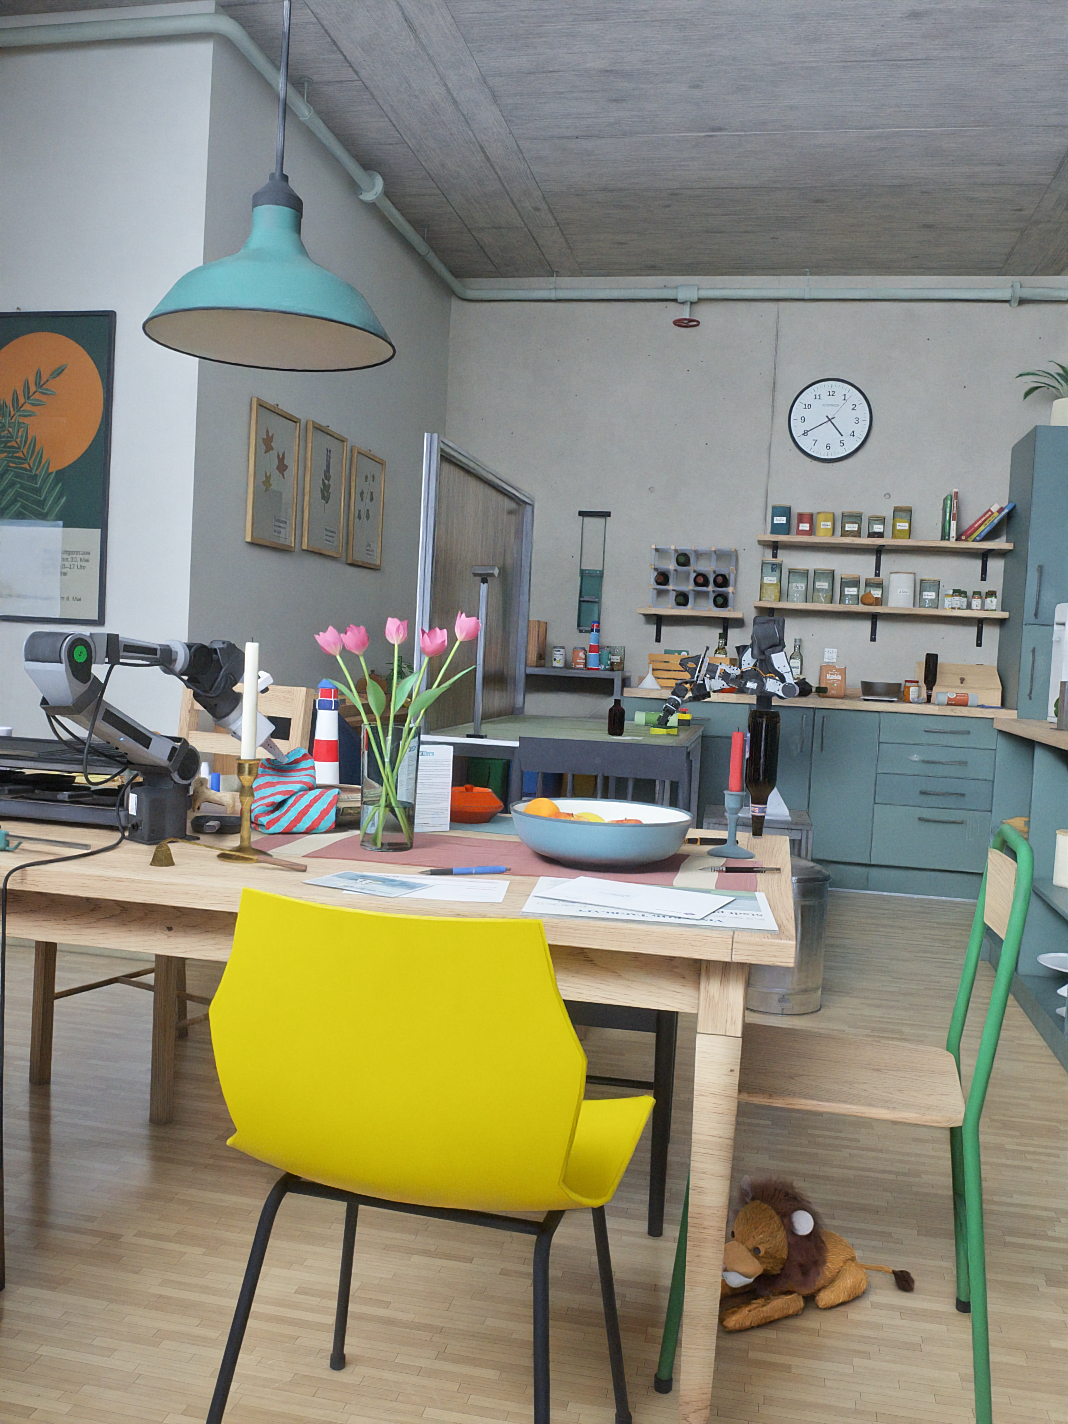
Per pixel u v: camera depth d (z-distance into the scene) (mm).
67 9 3826
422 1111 1250
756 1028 2037
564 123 4523
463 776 5681
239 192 3995
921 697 5840
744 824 4522
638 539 6394
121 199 3826
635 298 6250
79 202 3855
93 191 3844
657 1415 1696
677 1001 1536
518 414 6489
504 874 1781
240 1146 1370
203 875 1658
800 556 6234
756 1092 1733
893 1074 1837
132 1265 2026
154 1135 2561
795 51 3878
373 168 5051
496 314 6488
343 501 5066
